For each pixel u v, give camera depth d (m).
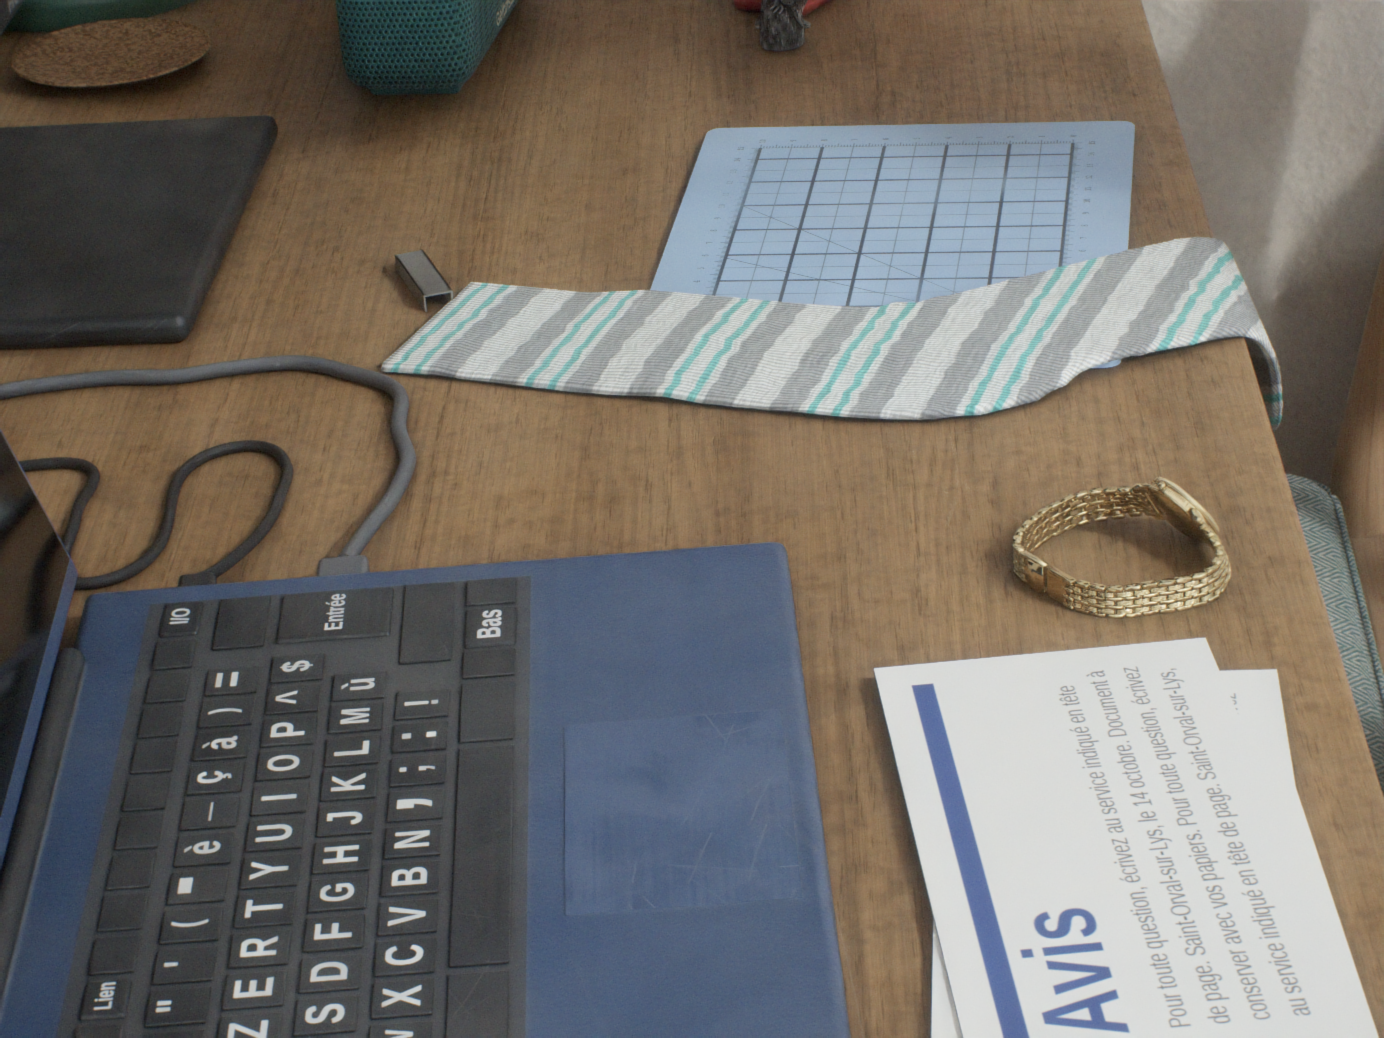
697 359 1.265
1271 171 1.865
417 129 1.520
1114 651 1.059
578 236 1.398
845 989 0.919
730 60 1.573
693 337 1.279
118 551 1.175
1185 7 1.826
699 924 0.924
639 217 1.412
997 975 0.911
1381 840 0.965
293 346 1.319
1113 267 1.315
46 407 1.284
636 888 0.941
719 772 0.992
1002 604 1.101
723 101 1.526
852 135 1.469
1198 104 1.849
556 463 1.213
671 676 1.044
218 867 0.965
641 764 0.999
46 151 1.491
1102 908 0.935
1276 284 1.893
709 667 1.047
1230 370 1.245
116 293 1.345
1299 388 1.920
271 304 1.357
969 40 1.576
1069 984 0.905
